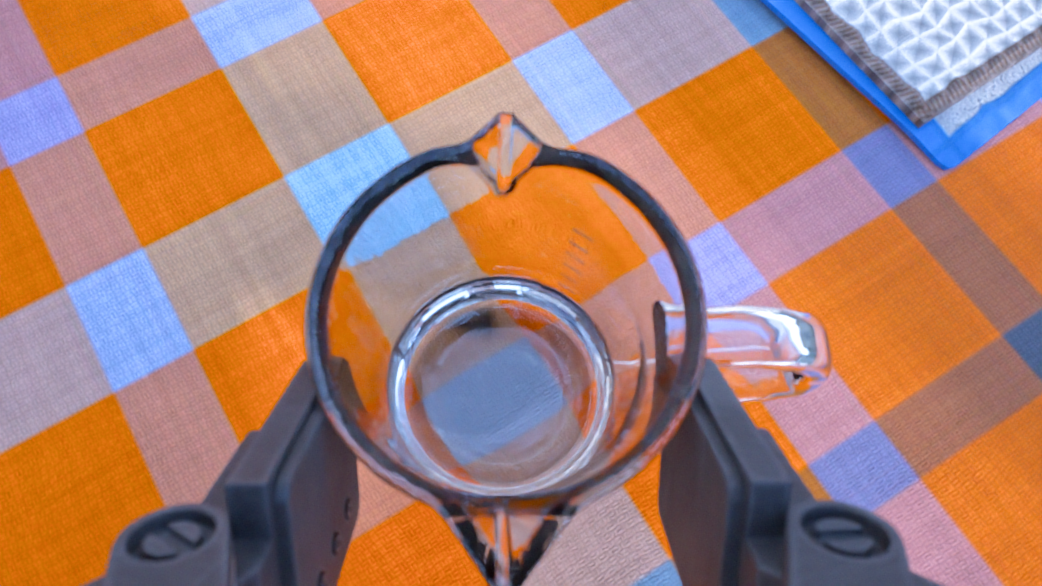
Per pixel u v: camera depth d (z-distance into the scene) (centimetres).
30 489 16.8
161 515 8.8
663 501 13.0
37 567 16.2
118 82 20.2
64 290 18.3
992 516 16.8
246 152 19.6
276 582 9.3
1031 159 19.8
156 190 19.2
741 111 20.2
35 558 16.3
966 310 18.4
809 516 8.9
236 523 9.1
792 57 20.7
